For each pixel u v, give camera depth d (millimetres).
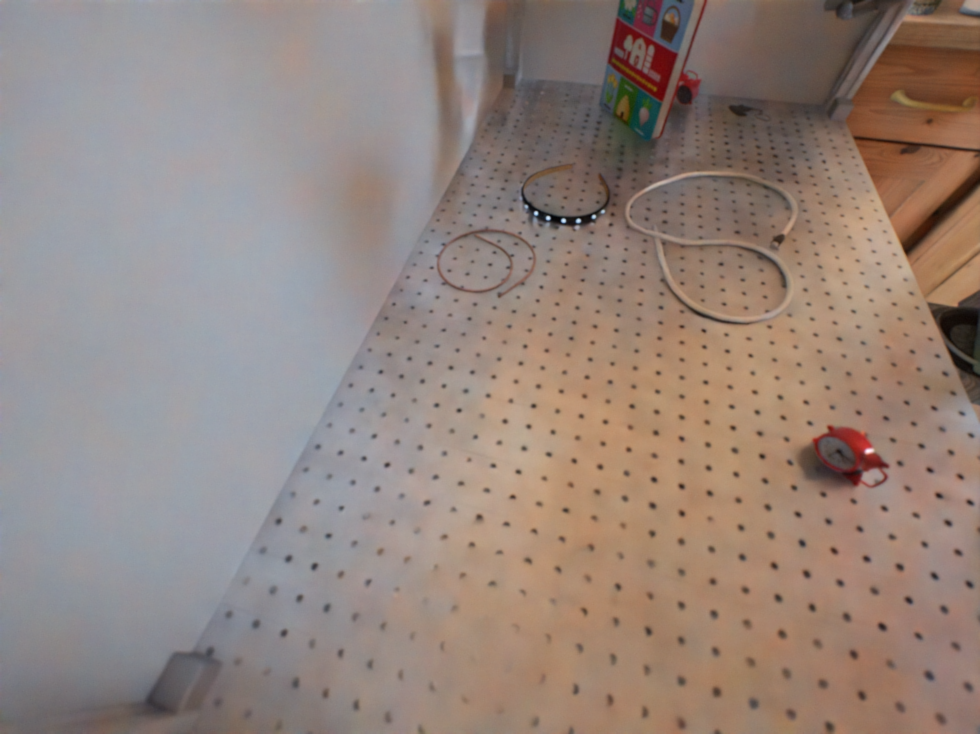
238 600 345
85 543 227
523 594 354
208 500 308
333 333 429
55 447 203
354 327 470
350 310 453
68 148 184
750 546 361
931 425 423
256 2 261
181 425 272
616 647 322
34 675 215
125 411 233
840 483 391
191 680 293
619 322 507
